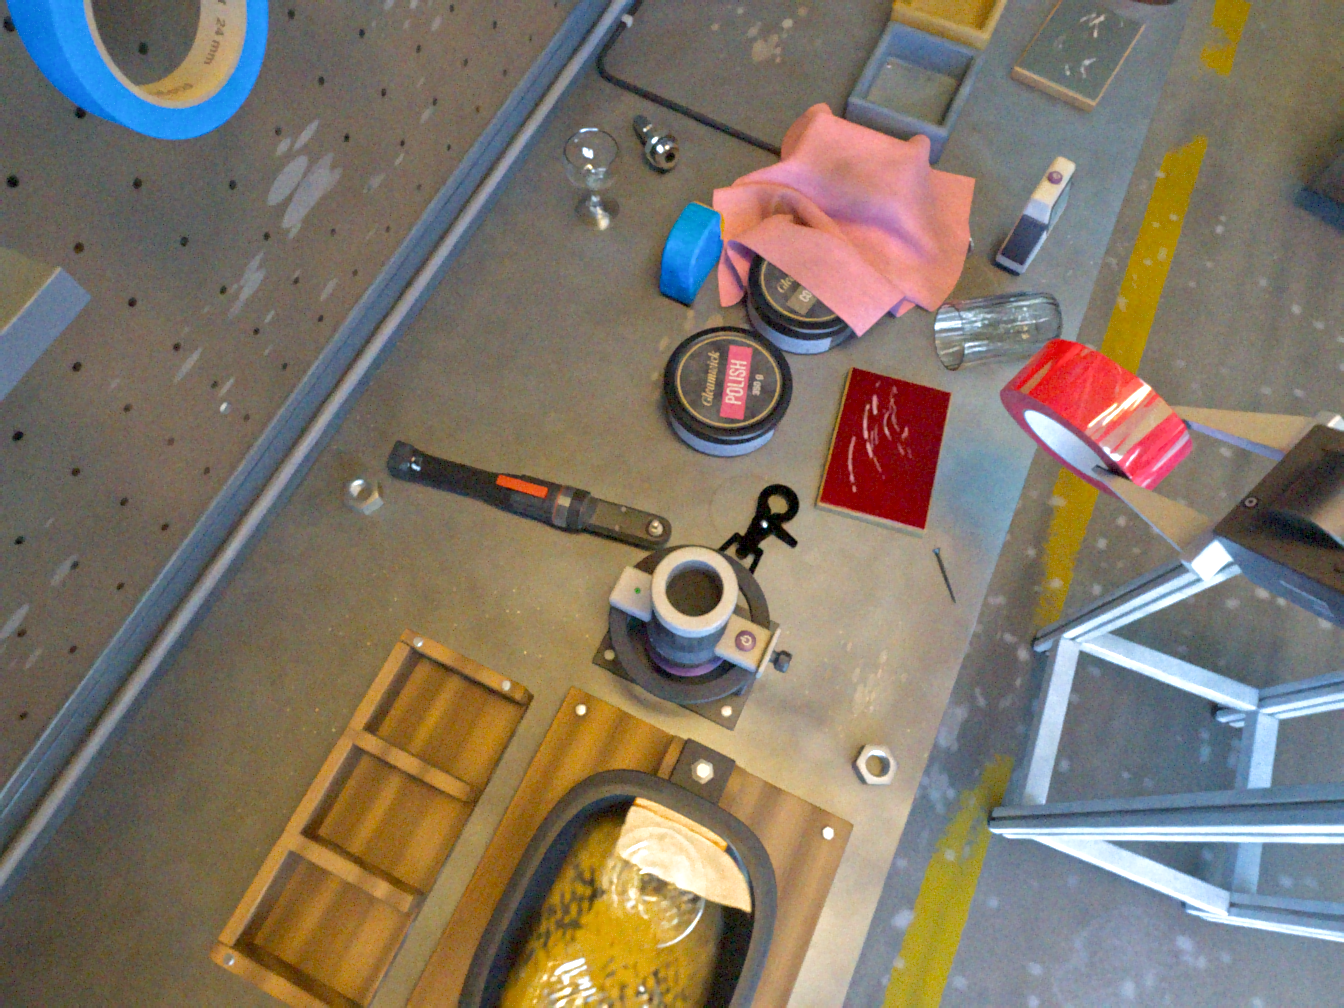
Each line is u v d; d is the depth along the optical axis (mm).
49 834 650
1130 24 977
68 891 641
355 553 743
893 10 944
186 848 654
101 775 672
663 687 621
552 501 726
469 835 660
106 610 598
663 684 622
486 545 748
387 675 655
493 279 852
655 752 670
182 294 543
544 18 811
